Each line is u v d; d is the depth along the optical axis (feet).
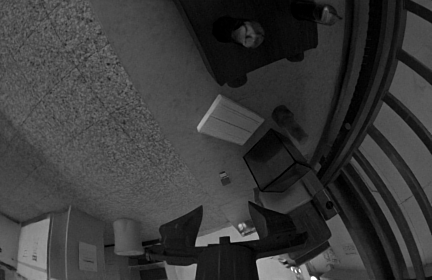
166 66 0.466
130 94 2.170
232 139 0.764
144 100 0.528
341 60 0.599
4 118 1.202
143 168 3.423
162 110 0.581
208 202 5.727
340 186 1.129
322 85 0.708
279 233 0.419
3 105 1.069
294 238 0.425
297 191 1.279
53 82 1.484
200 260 0.383
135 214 5.002
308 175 1.153
